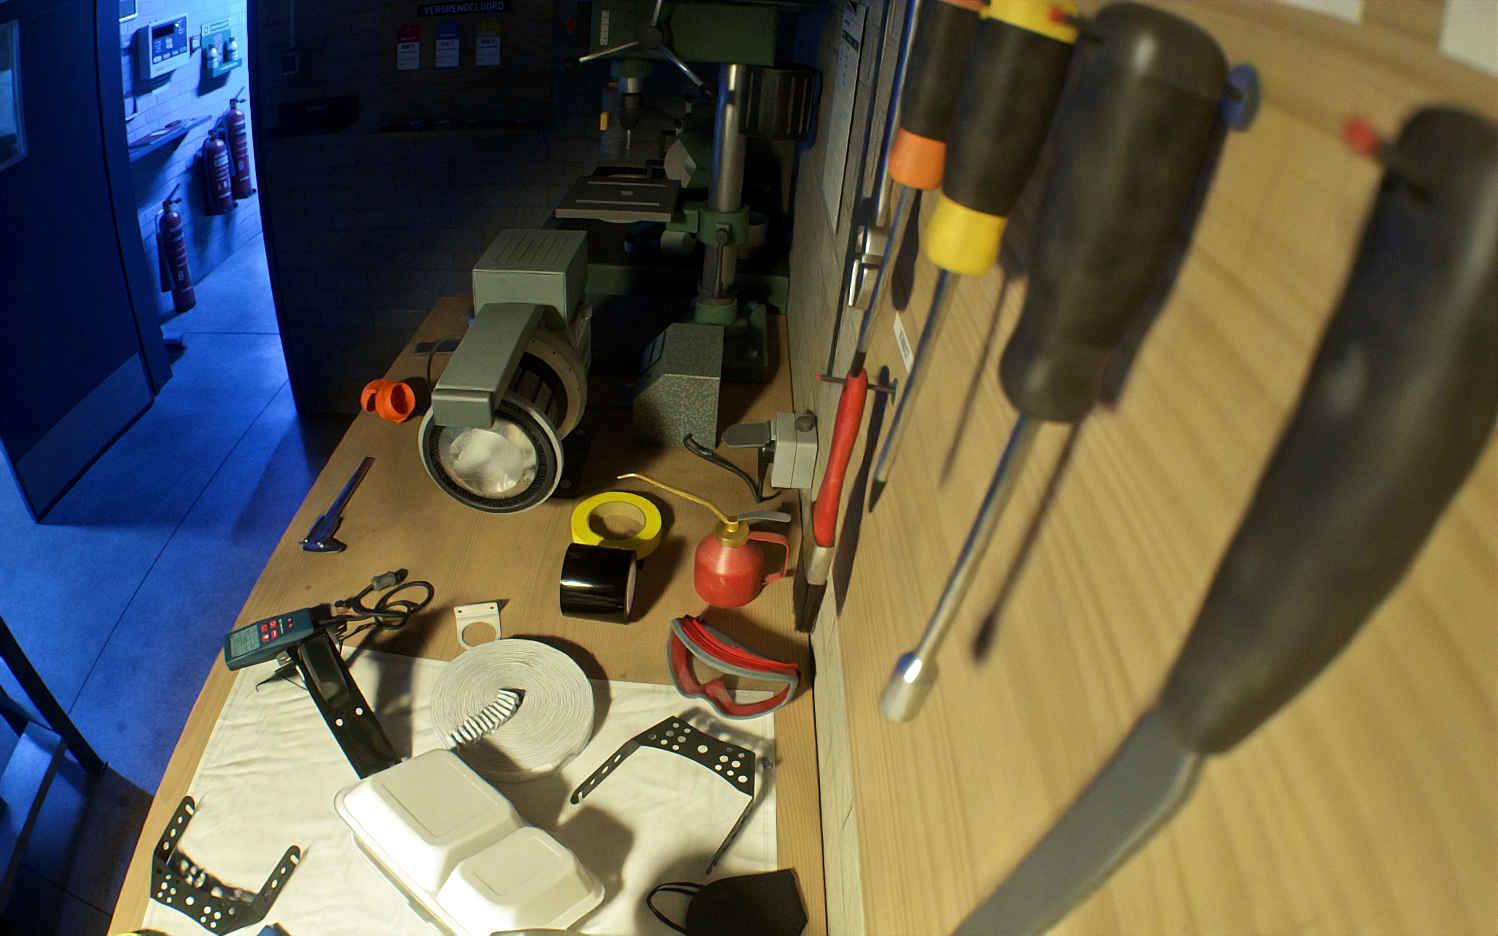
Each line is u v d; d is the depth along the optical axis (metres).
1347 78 0.110
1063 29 0.207
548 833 0.653
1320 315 0.128
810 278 1.283
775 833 0.751
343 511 1.066
